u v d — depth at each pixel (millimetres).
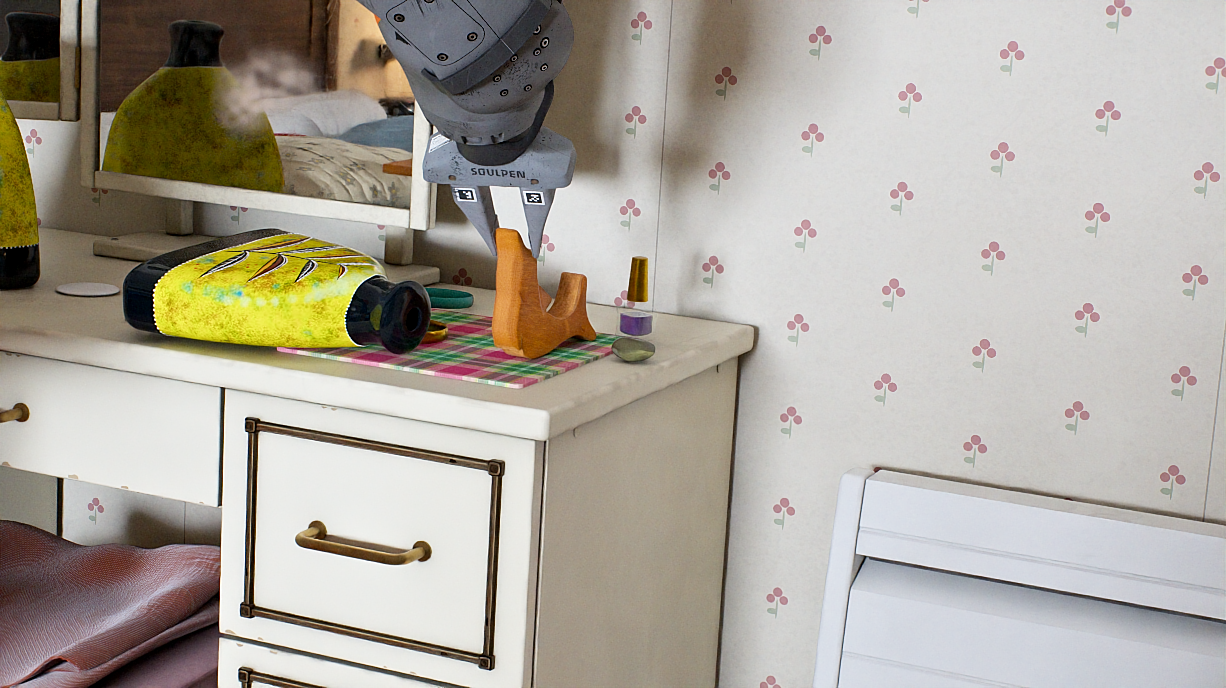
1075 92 1864
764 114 1984
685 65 2008
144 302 1759
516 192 2101
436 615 1697
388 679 1725
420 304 1749
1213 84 1816
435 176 1663
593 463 1740
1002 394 1932
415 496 1688
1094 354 1892
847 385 1991
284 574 1751
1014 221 1903
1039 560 1849
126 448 1797
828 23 1945
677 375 1841
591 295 2085
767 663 2068
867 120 1944
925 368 1958
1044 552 1846
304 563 1741
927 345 1954
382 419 1689
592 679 1798
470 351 1797
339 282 1746
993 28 1885
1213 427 1860
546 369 1745
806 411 2012
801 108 1968
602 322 1976
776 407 2024
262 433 1738
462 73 1443
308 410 1717
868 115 1943
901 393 1971
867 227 1960
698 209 2025
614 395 1722
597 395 1692
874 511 1906
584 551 1747
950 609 1876
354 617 1729
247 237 1860
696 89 2008
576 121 2063
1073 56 1860
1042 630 1844
